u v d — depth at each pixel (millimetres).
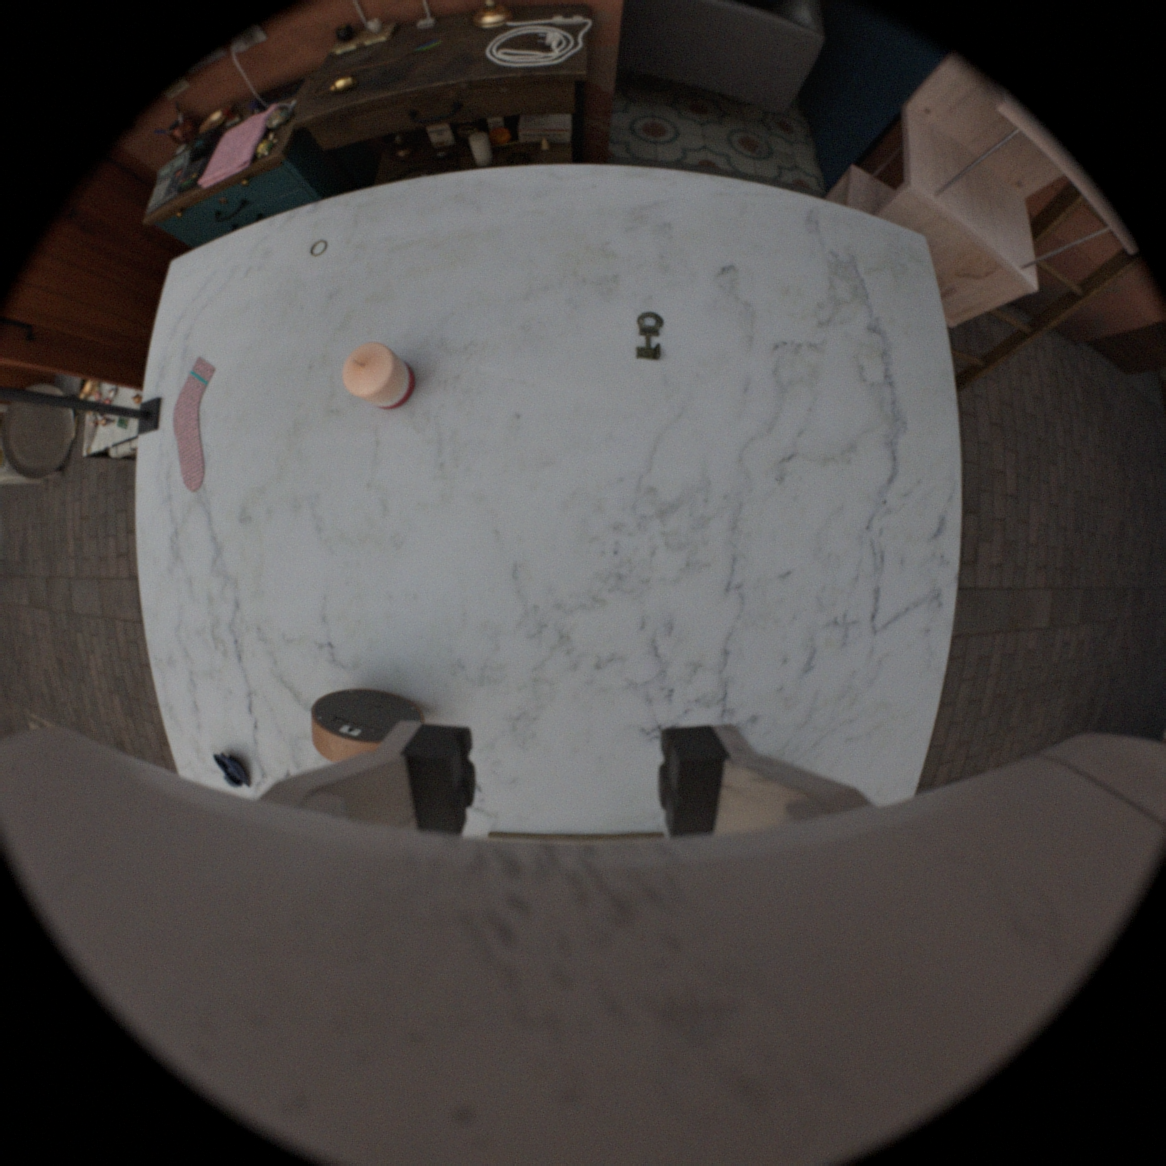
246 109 509
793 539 595
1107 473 1436
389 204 516
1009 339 961
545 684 616
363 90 478
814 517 591
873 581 604
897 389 566
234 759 617
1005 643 1543
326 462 571
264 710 619
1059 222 414
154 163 547
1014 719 1600
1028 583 1505
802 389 567
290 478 573
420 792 75
